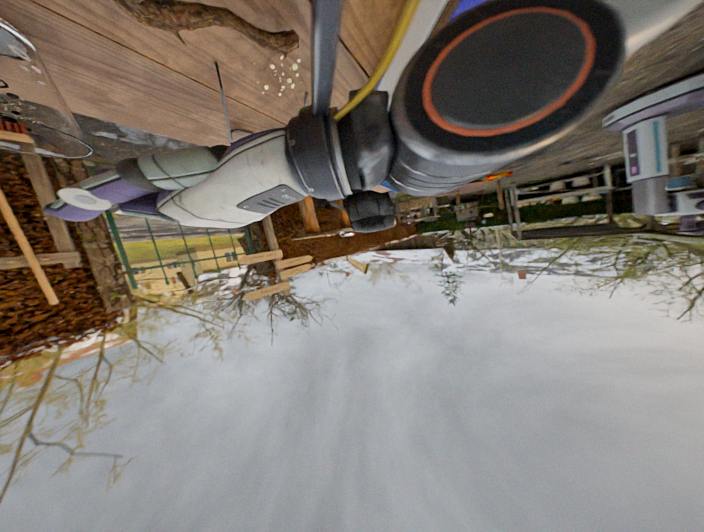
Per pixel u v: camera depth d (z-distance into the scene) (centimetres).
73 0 15.2
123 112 26.9
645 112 131.3
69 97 23.5
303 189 10.2
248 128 34.3
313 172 8.4
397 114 6.4
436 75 5.7
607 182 380.4
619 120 143.2
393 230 564.9
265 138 8.2
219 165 8.6
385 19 19.6
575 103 5.1
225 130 33.9
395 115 6.5
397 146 7.4
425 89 5.9
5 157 102.1
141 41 18.6
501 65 5.1
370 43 21.9
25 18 15.8
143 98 25.1
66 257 98.3
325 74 5.7
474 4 13.1
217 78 23.6
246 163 8.3
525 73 5.0
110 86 22.8
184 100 26.3
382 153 7.4
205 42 19.5
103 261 120.6
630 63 100.5
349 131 7.6
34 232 111.2
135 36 18.1
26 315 101.7
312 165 8.1
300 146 7.9
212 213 10.4
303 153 8.0
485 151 5.9
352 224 187.3
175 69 21.8
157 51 19.7
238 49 20.6
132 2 14.5
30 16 15.8
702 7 74.7
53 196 99.1
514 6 5.1
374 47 22.4
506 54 5.1
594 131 190.4
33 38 17.2
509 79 5.1
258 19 18.1
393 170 10.0
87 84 22.1
